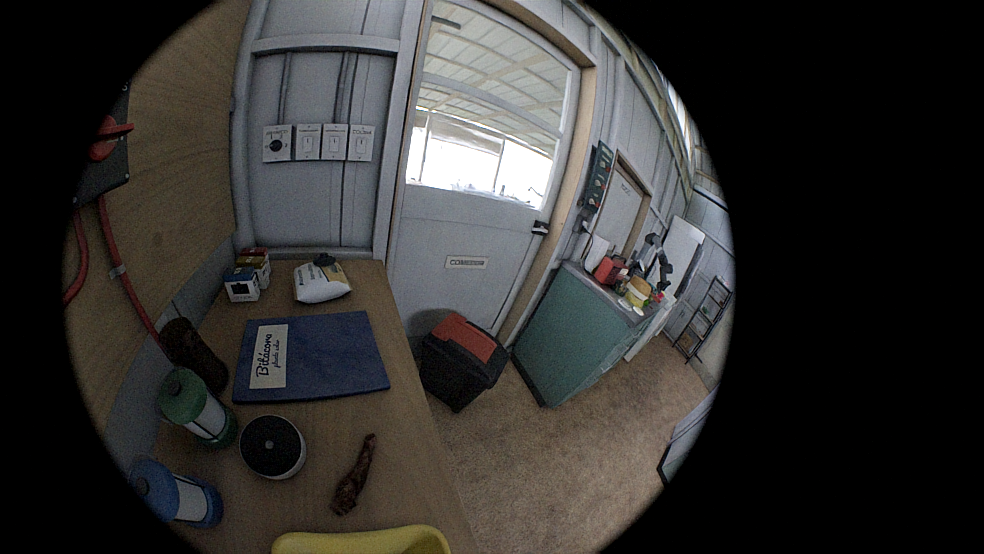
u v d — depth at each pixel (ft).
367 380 1.191
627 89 1.564
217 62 0.705
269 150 1.747
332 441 0.886
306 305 1.715
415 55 1.430
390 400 1.145
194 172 1.022
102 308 0.343
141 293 0.639
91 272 0.276
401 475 0.782
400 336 1.587
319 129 1.766
